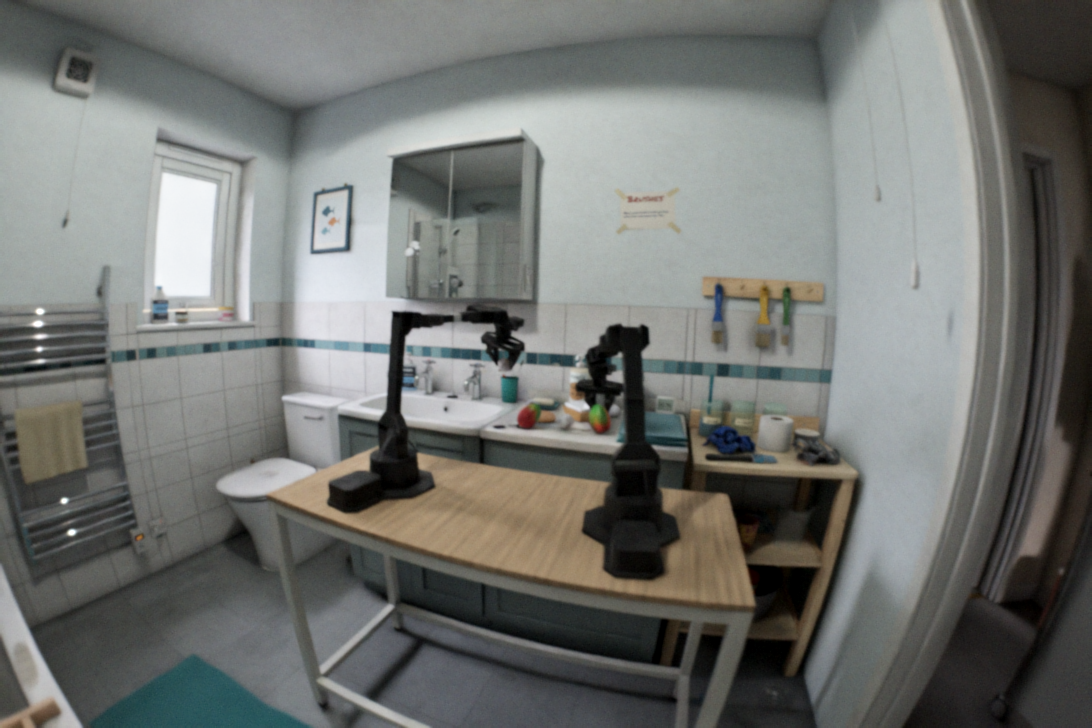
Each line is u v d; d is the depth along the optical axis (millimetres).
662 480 1144
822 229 1332
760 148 1375
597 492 1039
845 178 1194
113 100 1090
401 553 767
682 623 1227
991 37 448
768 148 1365
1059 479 1000
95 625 951
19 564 801
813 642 1086
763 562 1107
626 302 1593
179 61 1317
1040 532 1033
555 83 1597
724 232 1453
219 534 1760
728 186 1430
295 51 1468
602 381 1296
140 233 1347
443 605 1432
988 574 1194
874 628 754
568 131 1601
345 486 875
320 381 2110
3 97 663
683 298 1524
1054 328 1002
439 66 1740
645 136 1508
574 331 1657
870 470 976
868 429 1023
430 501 953
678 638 1368
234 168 1891
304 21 1271
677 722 867
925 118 666
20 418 844
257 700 911
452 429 1327
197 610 1241
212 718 792
